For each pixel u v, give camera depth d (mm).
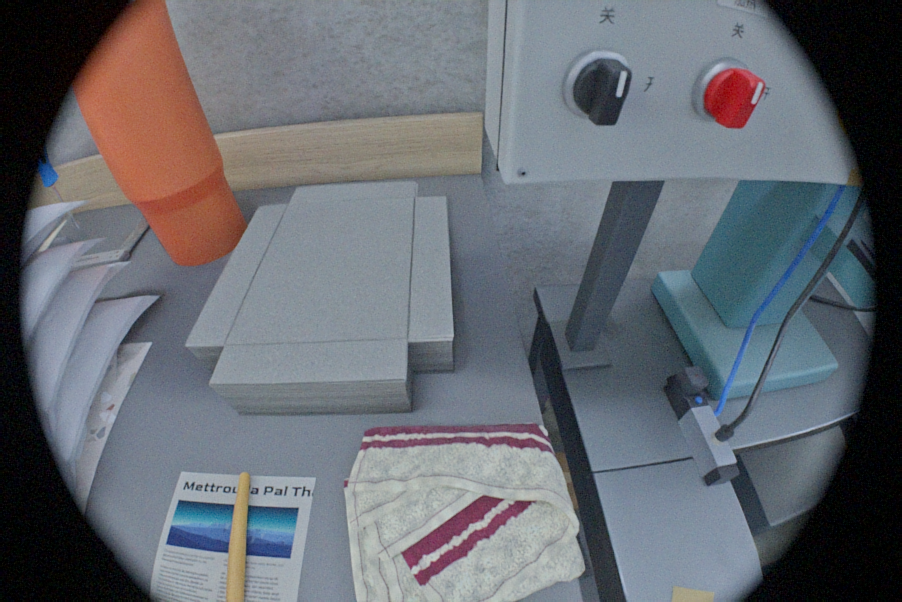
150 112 349
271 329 331
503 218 741
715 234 420
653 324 468
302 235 427
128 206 616
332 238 422
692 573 276
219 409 341
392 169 620
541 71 148
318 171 613
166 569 241
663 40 139
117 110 328
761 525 792
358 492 273
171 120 370
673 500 321
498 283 450
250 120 568
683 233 796
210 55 491
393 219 444
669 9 130
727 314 408
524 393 347
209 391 355
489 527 252
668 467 343
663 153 177
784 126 166
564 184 693
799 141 172
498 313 417
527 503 263
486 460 271
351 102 563
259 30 477
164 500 280
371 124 564
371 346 315
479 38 509
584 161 179
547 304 497
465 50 520
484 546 244
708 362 392
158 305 440
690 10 130
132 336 405
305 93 547
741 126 146
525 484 259
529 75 149
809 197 286
